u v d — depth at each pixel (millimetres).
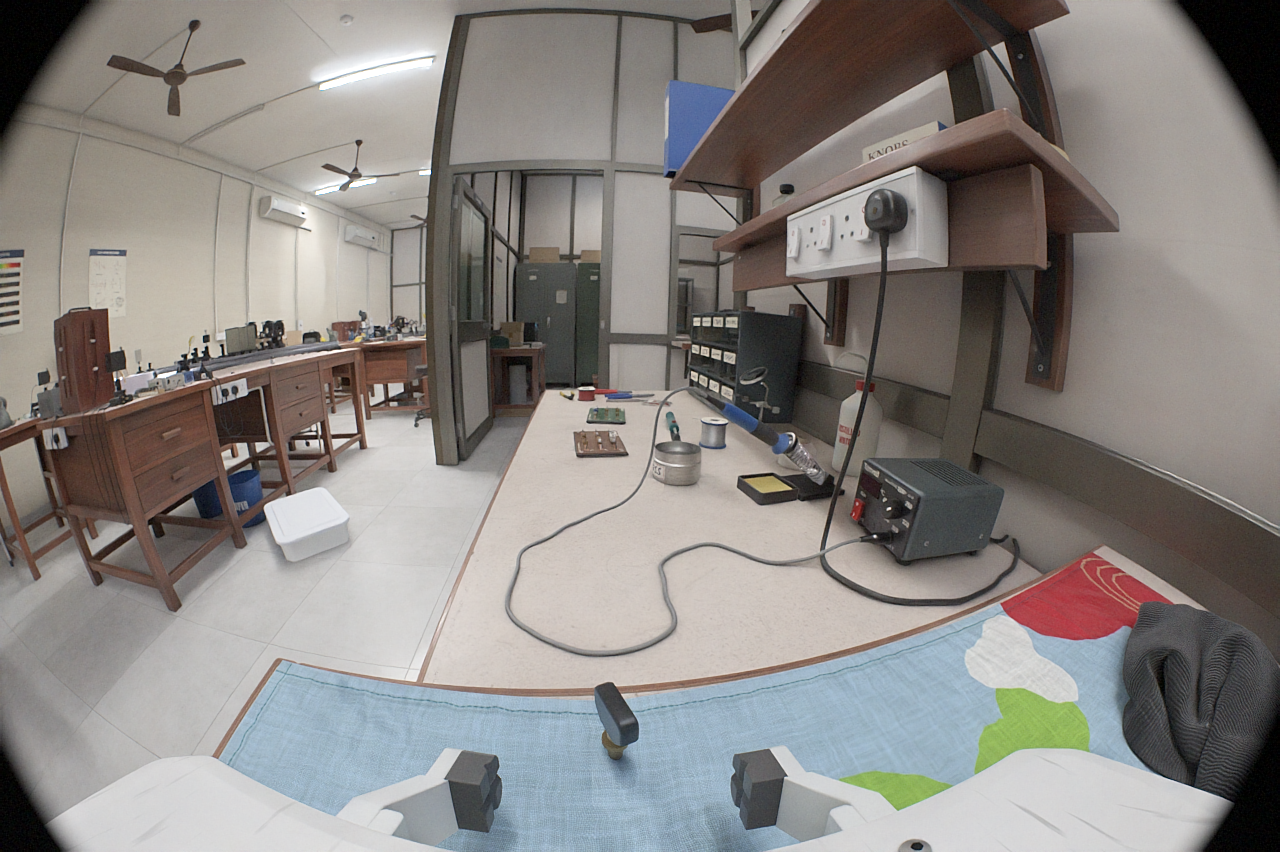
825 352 855
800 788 68
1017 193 182
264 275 4037
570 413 1006
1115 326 220
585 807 104
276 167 3352
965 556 365
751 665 254
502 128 2165
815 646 267
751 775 76
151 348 2229
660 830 96
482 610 302
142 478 815
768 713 145
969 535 350
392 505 2105
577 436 779
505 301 5194
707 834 93
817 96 516
